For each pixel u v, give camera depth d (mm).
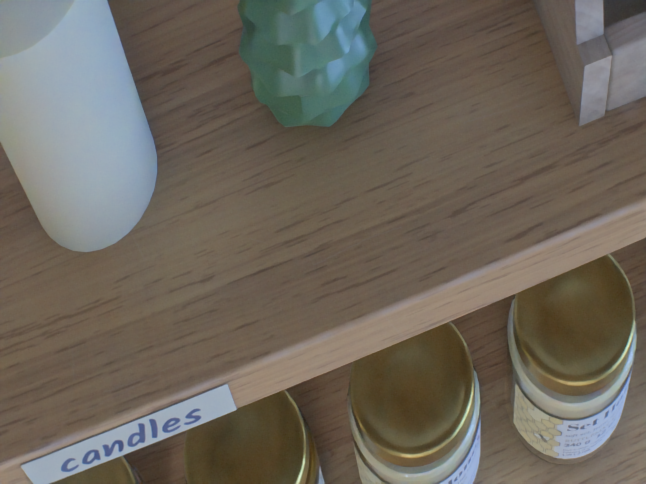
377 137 413
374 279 392
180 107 426
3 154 428
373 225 400
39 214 400
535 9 426
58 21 331
